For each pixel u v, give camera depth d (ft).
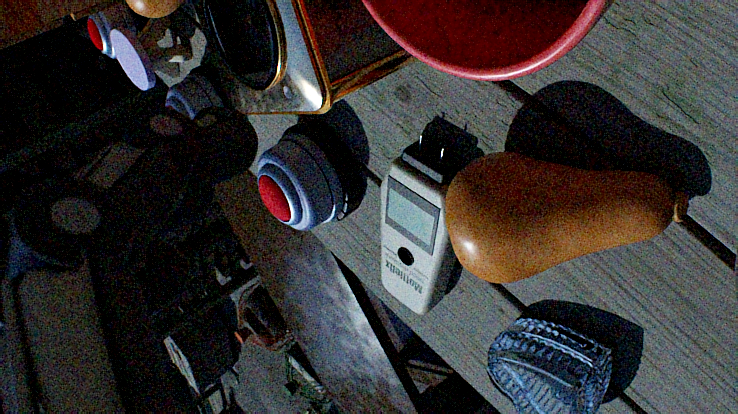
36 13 1.530
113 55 1.918
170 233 7.192
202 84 1.603
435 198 1.050
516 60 0.505
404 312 1.548
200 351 14.079
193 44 1.708
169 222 0.284
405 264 1.238
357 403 5.832
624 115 0.764
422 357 6.157
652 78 0.702
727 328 0.788
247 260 9.252
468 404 6.481
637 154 0.779
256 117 1.625
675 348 0.890
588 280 0.977
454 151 1.077
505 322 1.225
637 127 0.757
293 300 5.623
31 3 1.556
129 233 0.168
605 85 0.764
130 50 1.652
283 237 4.975
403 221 1.162
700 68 0.642
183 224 0.298
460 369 1.479
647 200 0.716
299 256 4.920
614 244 0.764
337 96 0.691
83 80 4.982
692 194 0.737
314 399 7.689
